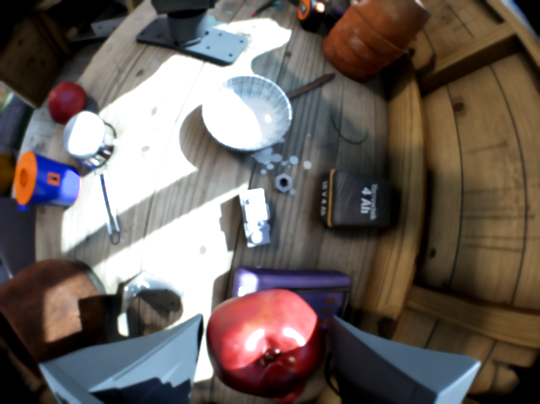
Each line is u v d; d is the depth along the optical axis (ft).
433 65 0.718
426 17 0.409
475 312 0.349
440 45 0.712
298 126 0.885
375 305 0.848
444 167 0.800
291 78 0.894
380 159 1.022
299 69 0.913
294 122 0.881
